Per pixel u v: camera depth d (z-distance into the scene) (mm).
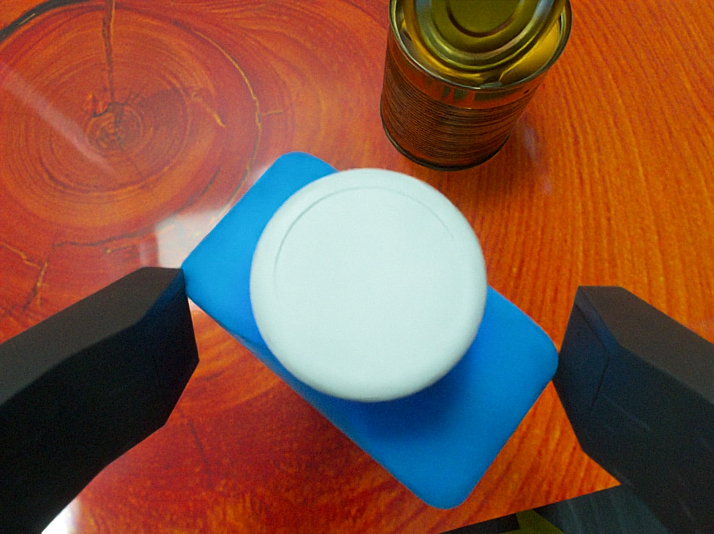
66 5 282
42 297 240
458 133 215
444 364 59
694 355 73
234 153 257
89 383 76
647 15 275
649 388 72
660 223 245
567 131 258
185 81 268
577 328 91
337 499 216
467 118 202
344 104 263
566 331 97
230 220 103
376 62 269
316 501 216
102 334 77
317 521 214
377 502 216
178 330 96
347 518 214
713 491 64
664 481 73
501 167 253
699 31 272
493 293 93
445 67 183
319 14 277
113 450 84
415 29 177
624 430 78
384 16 276
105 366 78
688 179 250
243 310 92
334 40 273
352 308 61
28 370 69
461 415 88
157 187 253
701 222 245
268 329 61
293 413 225
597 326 84
